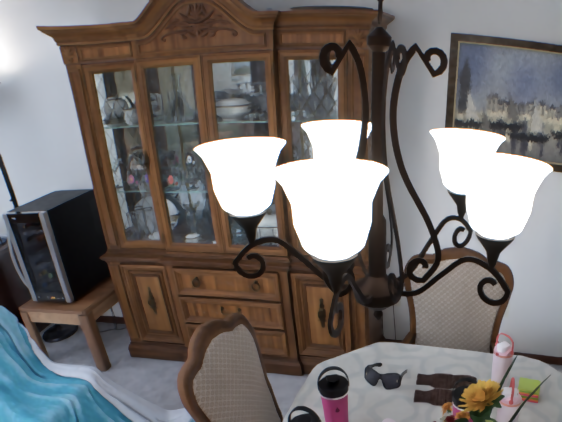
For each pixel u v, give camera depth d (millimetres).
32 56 2330
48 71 2383
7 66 2363
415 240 3049
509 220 735
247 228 819
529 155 2676
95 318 2874
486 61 2364
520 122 2561
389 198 799
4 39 2278
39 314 2781
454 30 2291
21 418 1856
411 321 2366
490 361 2075
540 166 754
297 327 2988
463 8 2217
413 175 2799
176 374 3076
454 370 2000
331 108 2262
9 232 2469
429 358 2054
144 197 2562
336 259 656
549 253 3044
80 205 2713
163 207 2567
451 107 2520
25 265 2626
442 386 1899
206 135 2311
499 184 689
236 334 1670
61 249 2622
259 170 739
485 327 2354
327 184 549
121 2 2168
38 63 2354
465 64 2381
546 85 2421
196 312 2940
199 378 1452
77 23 2227
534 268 3114
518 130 2590
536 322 3352
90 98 2185
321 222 599
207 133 2306
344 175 667
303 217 601
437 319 2341
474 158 768
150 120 2259
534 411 1831
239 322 1711
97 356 2958
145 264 2772
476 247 3054
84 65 2076
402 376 1880
